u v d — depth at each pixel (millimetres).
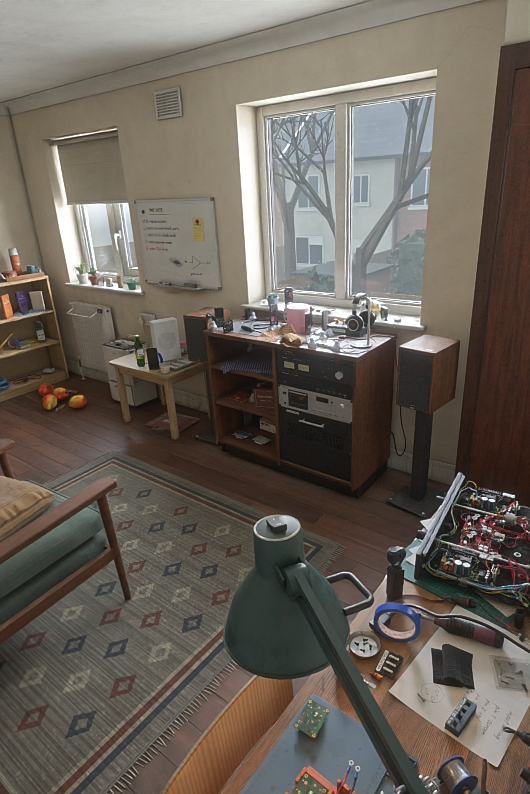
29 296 4834
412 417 2994
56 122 4057
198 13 2354
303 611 525
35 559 1914
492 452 2545
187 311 3869
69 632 2116
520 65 1951
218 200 3328
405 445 3015
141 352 3628
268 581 559
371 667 1056
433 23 2259
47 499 2105
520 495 2532
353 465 2770
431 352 2369
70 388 4786
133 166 3698
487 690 996
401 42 2362
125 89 3495
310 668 542
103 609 2223
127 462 3415
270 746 918
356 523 2693
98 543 2143
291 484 3074
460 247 2509
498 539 1311
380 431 2952
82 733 1717
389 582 1206
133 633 2094
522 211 2112
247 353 3372
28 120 4268
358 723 946
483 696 985
